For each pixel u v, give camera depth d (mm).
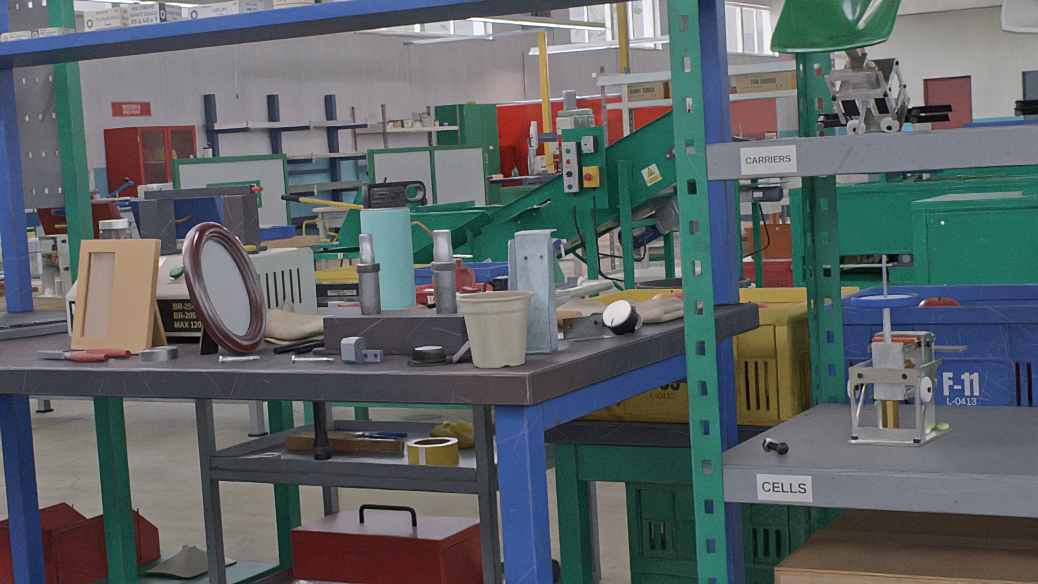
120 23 2891
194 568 3858
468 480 3248
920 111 2113
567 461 3008
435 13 2608
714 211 2546
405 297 2529
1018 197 5125
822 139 1953
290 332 2381
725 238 2542
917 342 2162
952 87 34013
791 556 2153
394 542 3576
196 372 2152
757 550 3066
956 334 2624
